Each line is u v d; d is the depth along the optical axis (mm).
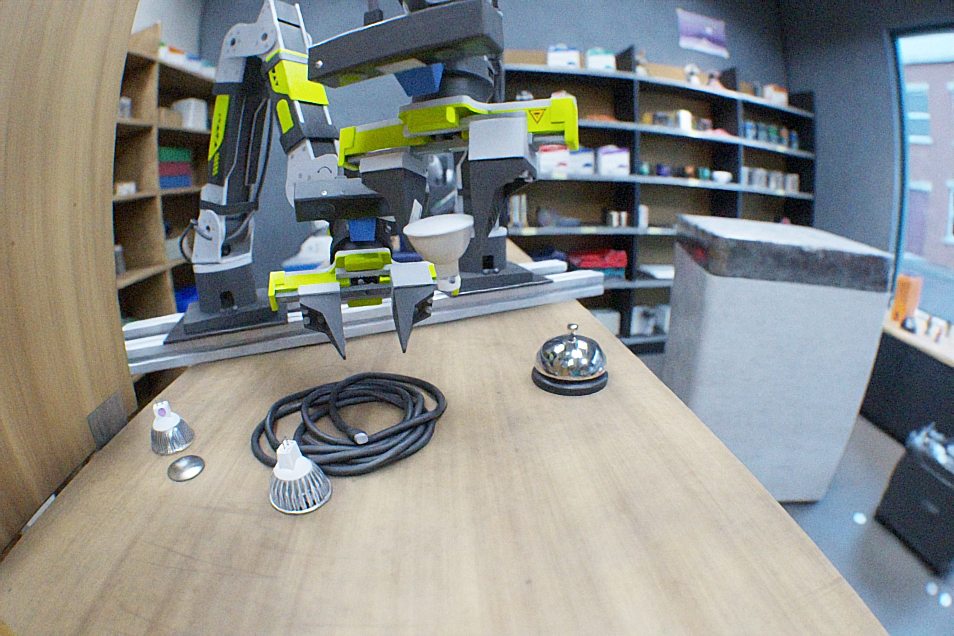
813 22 1962
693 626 161
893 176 1683
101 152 268
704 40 2366
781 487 1219
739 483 265
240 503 261
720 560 201
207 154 2306
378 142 302
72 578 147
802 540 196
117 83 260
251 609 174
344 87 2328
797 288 1032
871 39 1494
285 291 372
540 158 2312
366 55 210
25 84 145
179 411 380
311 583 201
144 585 167
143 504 238
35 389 208
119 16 223
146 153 1464
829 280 988
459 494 286
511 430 365
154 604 157
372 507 271
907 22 1131
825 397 1084
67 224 241
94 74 223
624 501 267
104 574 163
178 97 1975
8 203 164
